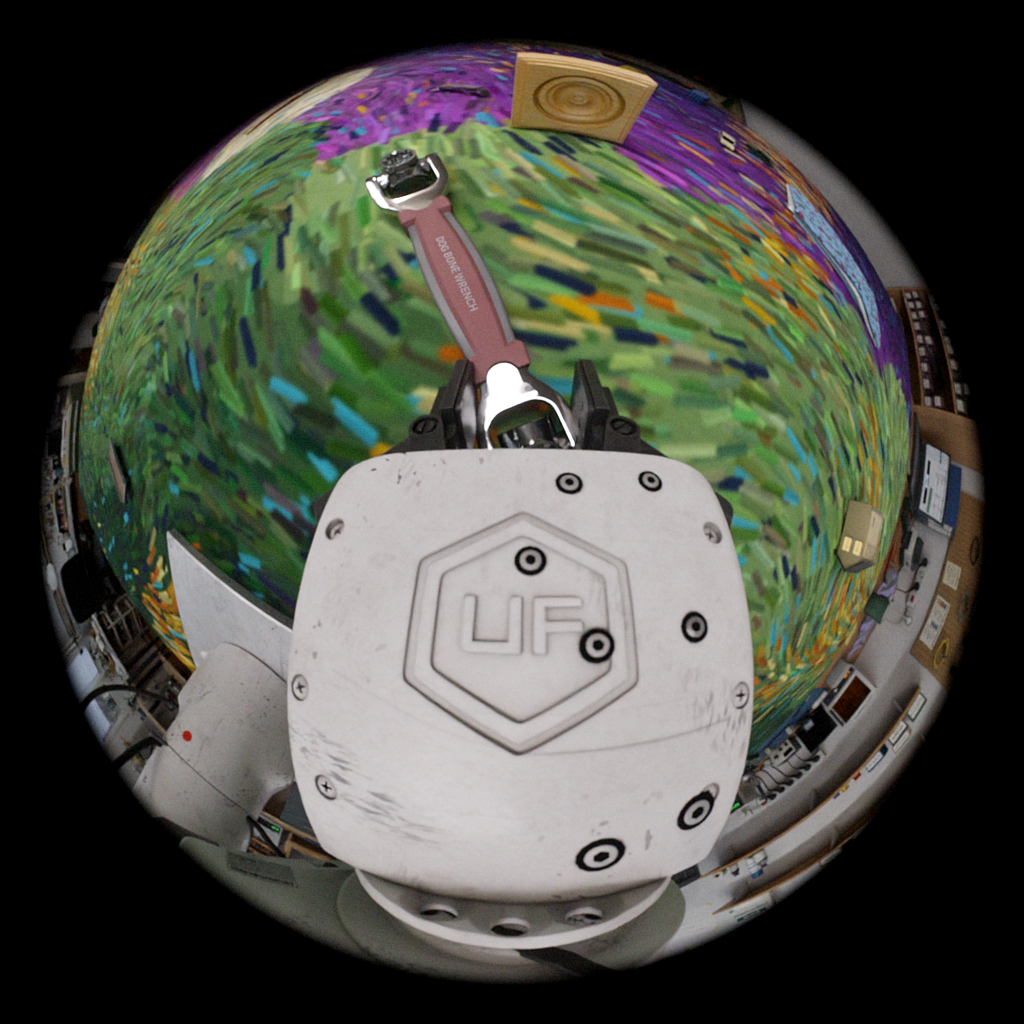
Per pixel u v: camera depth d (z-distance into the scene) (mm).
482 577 51
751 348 148
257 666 177
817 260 109
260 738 133
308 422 151
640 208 118
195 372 127
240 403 141
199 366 126
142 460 136
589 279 137
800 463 173
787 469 174
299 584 179
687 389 157
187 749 62
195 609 169
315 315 132
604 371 153
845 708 461
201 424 140
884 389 150
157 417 128
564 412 132
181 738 65
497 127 86
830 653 274
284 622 177
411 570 51
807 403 159
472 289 112
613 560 52
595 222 124
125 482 124
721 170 88
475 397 130
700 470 171
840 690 490
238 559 172
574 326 145
